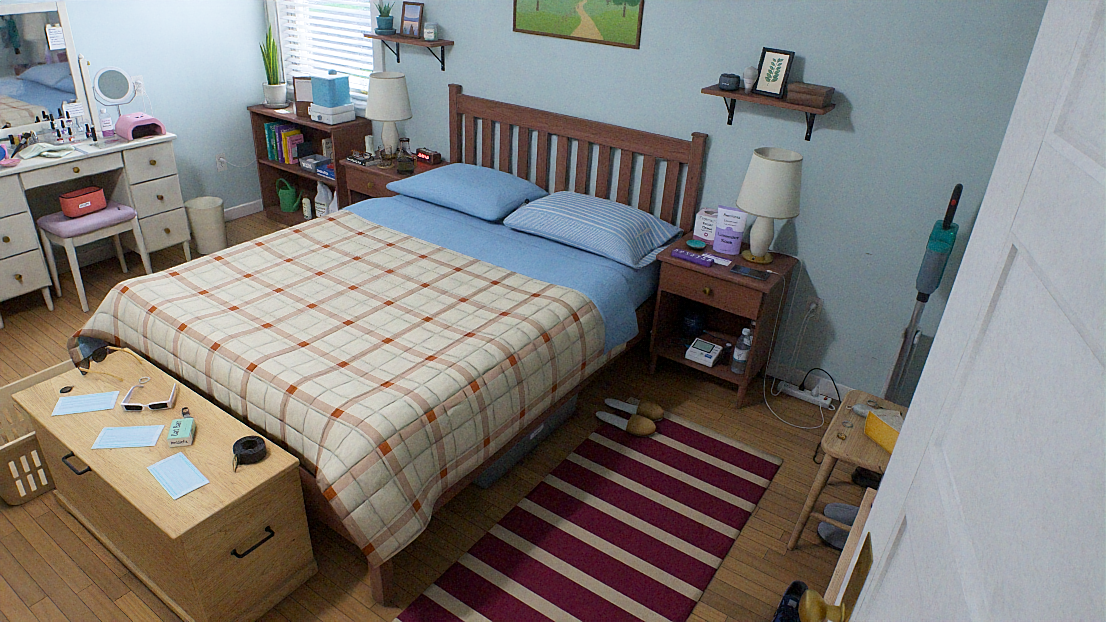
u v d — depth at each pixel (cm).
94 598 200.4
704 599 215.0
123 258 384.1
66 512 229.2
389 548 189.1
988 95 240.3
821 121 276.3
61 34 338.7
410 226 316.1
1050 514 50.0
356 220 318.4
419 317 243.5
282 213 459.4
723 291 285.2
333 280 265.1
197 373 222.4
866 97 263.5
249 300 247.4
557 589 215.1
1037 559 50.5
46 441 213.8
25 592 199.9
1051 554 48.6
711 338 330.0
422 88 388.6
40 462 230.4
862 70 260.8
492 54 353.6
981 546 60.9
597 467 266.6
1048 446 52.5
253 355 213.0
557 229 303.9
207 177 441.8
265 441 199.4
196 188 437.8
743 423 296.9
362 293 257.1
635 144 321.5
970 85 242.3
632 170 333.3
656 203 332.6
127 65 379.0
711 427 293.3
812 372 319.2
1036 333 58.4
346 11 402.0
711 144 306.2
